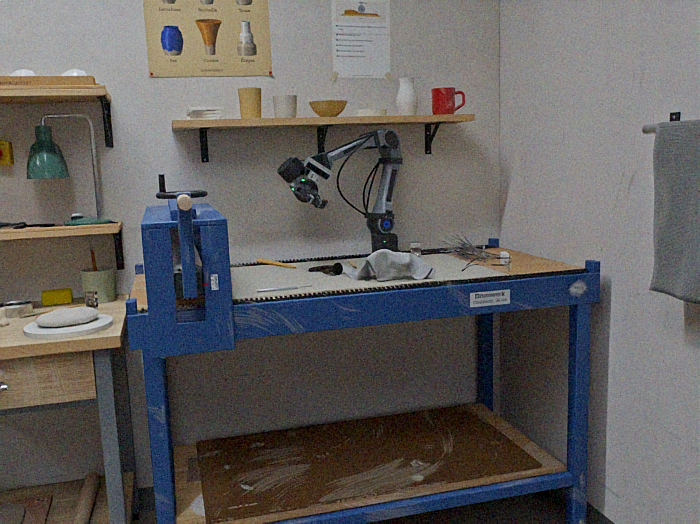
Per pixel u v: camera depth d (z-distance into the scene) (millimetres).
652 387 1818
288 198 2347
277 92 2286
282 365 2427
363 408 2535
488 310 1854
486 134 2509
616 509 2011
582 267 2008
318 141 2342
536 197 2310
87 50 2113
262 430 2442
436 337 2573
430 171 2471
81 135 2143
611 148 1907
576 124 2058
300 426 2478
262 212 2330
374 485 1950
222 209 2292
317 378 2469
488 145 2517
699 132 1475
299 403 2465
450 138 2474
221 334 1652
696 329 1649
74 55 2105
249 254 2339
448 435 2279
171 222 1584
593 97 1968
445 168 2485
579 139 2049
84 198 2172
